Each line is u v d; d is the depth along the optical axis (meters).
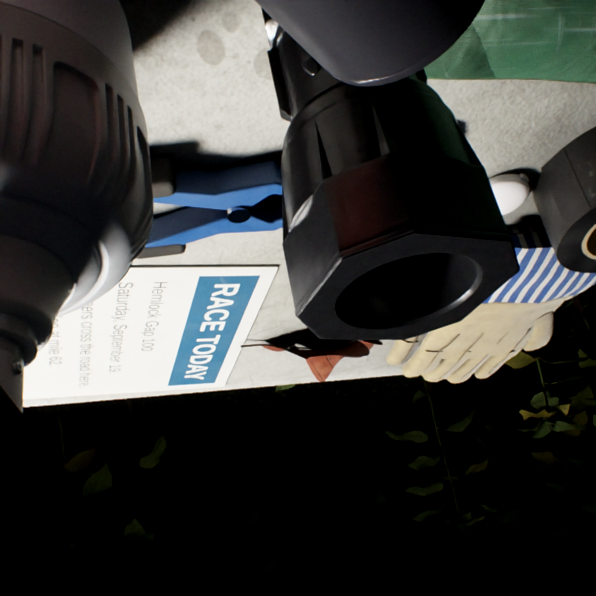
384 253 0.173
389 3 0.131
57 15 0.230
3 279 0.211
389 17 0.133
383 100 0.191
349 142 0.186
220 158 0.398
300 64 0.217
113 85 0.237
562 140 0.442
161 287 0.503
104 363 0.593
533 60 0.357
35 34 0.217
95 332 0.543
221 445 3.153
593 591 2.556
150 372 0.626
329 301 0.190
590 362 2.127
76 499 0.083
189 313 0.545
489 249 0.181
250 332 0.598
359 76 0.151
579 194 0.435
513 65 0.357
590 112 0.423
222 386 0.685
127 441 2.853
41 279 0.221
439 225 0.172
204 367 0.638
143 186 0.248
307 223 0.190
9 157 0.201
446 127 0.193
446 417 3.584
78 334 0.541
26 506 0.075
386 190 0.174
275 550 6.081
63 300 0.239
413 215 0.170
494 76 0.362
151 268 0.480
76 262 0.233
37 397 0.628
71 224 0.223
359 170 0.180
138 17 0.307
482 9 0.323
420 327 0.216
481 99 0.395
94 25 0.245
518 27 0.336
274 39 0.234
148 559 3.251
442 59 0.343
